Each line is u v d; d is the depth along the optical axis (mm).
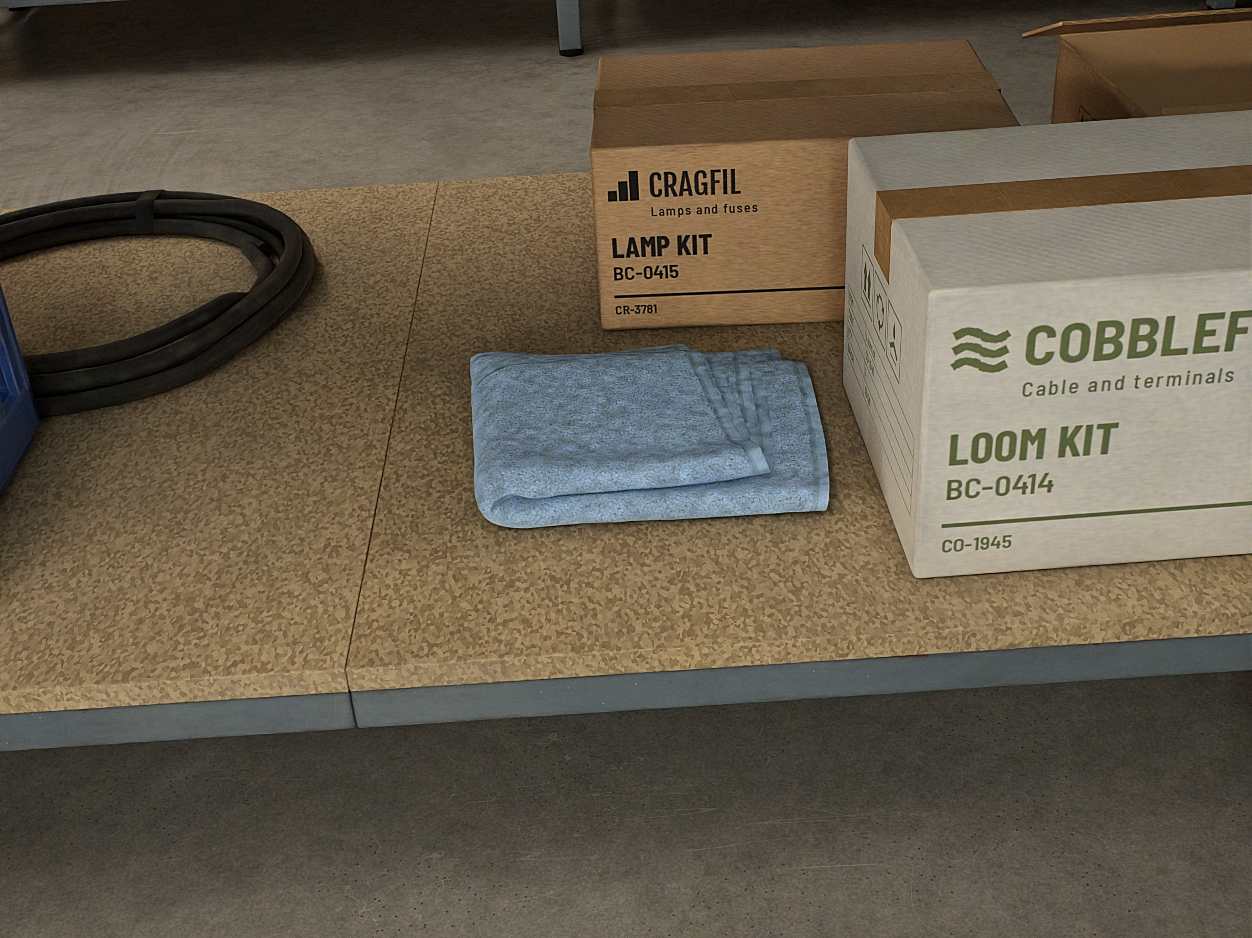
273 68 2756
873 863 1055
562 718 1202
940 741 1156
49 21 3124
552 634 931
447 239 1467
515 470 1022
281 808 1132
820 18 2845
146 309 1366
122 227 1509
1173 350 881
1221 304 867
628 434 1071
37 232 1503
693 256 1241
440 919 1033
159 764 1181
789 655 920
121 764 1183
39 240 1490
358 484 1092
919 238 917
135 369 1209
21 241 1482
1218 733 1148
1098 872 1038
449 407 1182
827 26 2798
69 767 1183
